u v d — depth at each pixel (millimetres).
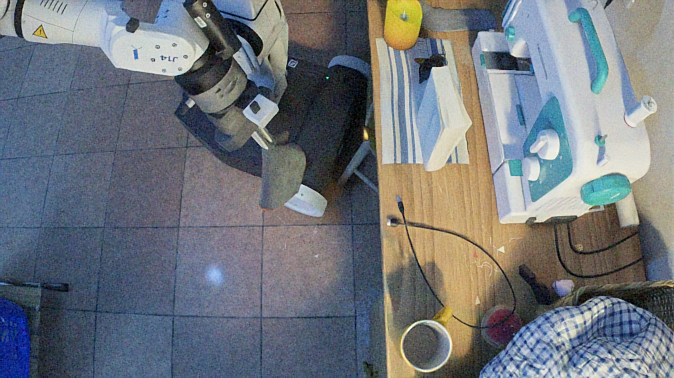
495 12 925
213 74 551
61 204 1559
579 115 516
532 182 648
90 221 1537
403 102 844
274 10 1029
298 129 1465
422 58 842
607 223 764
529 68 784
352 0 1869
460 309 717
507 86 769
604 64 499
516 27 674
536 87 770
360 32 1807
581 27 565
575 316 556
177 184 1585
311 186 1410
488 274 736
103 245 1507
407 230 757
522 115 750
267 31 1032
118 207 1555
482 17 913
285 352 1394
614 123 513
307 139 1429
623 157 505
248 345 1400
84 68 1770
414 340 694
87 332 1400
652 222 750
